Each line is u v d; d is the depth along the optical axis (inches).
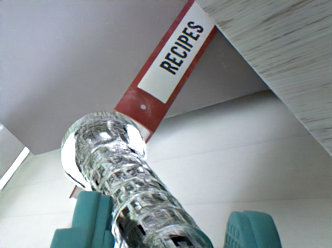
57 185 50.82
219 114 37.30
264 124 32.55
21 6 37.99
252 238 5.60
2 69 46.28
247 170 30.30
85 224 5.72
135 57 35.01
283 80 11.92
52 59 40.70
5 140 62.27
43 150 53.84
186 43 21.58
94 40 36.11
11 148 62.46
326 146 12.71
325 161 26.44
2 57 44.77
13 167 67.30
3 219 55.38
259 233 5.66
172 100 20.23
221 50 30.44
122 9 32.42
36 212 50.22
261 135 32.00
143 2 31.04
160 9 30.71
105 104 41.13
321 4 10.15
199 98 34.48
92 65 38.34
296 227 24.60
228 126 35.36
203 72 32.53
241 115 35.12
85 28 35.72
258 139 31.94
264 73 12.06
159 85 20.36
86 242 5.39
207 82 32.98
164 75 20.63
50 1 35.74
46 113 47.66
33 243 45.28
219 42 30.09
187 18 22.29
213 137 35.80
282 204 26.19
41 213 49.09
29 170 61.55
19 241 47.97
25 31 40.00
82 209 6.01
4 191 62.63
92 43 36.47
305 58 11.20
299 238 24.06
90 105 42.47
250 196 28.62
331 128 12.22
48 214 47.66
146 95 20.04
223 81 32.16
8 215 55.74
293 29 10.84
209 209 30.05
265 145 30.67
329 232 23.15
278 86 12.13
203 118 38.60
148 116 19.61
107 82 38.84
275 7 10.69
